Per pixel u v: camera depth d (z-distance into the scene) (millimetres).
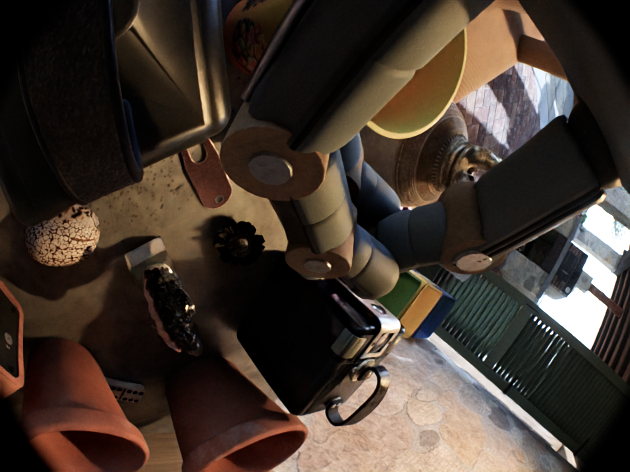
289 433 312
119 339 237
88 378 178
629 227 2903
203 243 248
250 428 235
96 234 172
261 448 321
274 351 280
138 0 55
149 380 283
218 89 87
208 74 82
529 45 326
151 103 75
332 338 244
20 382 106
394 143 198
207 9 69
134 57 65
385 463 674
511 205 56
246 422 239
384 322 255
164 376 294
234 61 177
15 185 57
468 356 2173
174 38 68
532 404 1723
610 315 4012
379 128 118
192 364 303
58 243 143
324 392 254
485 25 278
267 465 307
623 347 2704
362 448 701
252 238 263
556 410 1583
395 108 147
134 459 185
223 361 324
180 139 87
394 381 1233
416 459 749
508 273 4879
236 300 303
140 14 58
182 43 71
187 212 226
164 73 73
